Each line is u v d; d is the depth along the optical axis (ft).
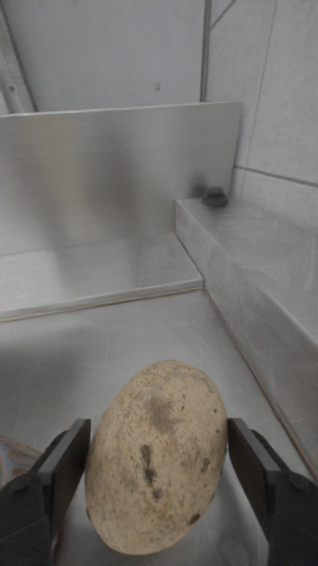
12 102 1.169
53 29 1.059
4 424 0.480
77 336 0.681
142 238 1.186
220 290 0.683
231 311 0.623
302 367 0.367
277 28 0.722
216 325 0.681
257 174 0.945
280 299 0.421
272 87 0.782
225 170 1.069
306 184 0.708
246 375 0.537
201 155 1.007
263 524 0.229
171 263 0.935
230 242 0.649
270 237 0.659
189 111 0.896
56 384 0.550
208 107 0.899
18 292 0.826
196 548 0.320
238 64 0.960
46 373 0.579
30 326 0.733
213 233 0.714
